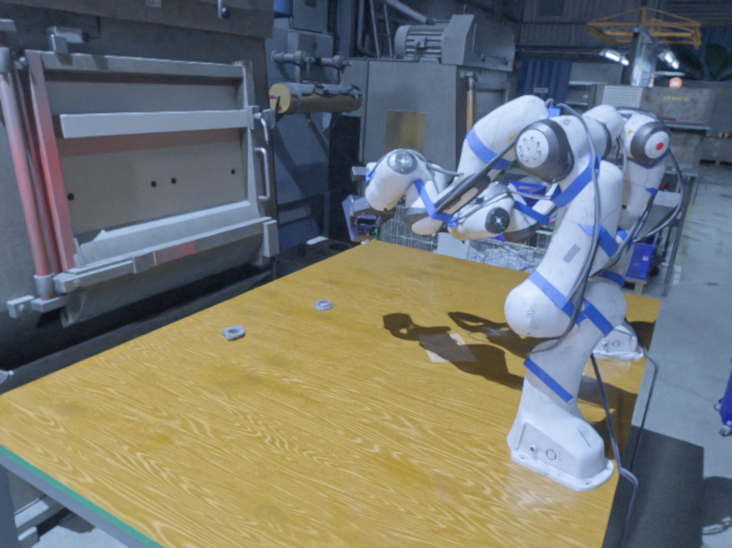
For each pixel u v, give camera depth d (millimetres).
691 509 2371
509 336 1815
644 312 2080
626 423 1373
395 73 4584
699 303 4752
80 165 1750
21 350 1848
